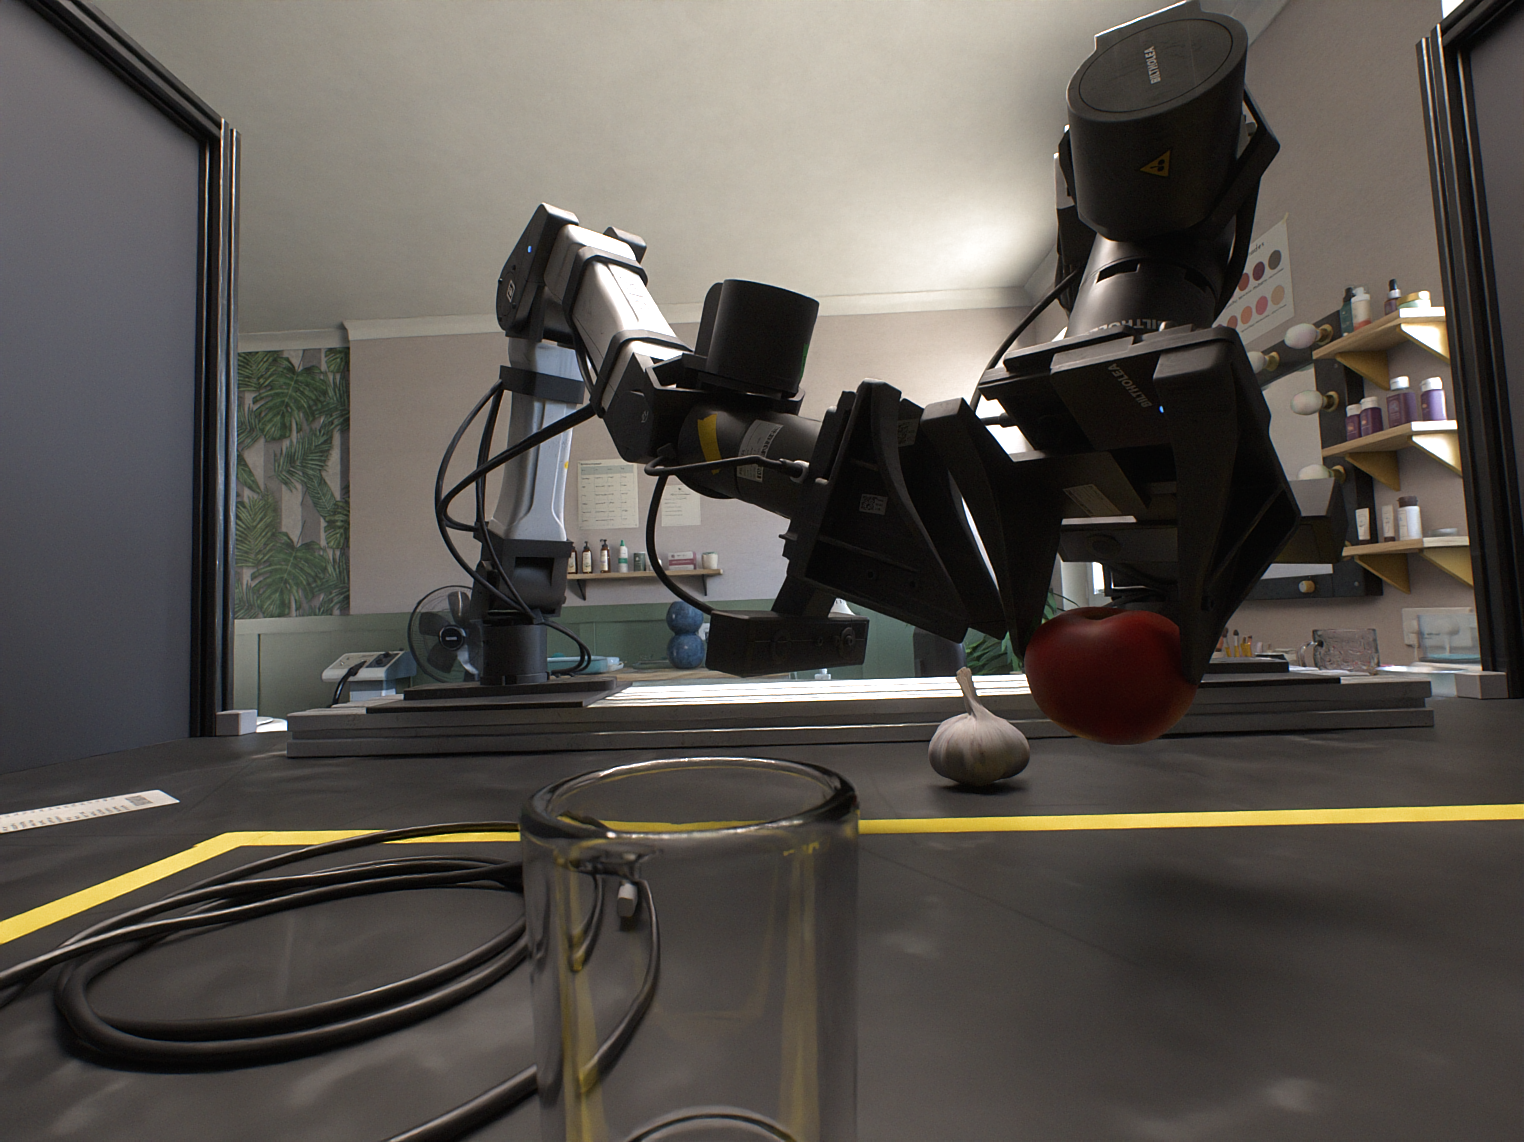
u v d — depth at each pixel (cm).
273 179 249.2
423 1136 14.9
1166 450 30.5
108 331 71.9
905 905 26.9
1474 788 39.8
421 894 29.8
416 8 182.7
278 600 372.1
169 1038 19.3
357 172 247.3
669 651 315.5
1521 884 26.5
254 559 373.9
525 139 233.9
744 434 39.2
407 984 21.4
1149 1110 15.5
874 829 36.5
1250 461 25.6
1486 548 73.9
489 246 298.9
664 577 44.9
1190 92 23.6
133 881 32.5
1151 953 22.4
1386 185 155.3
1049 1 187.7
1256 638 203.6
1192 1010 19.2
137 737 73.4
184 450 80.6
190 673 80.2
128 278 74.4
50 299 66.2
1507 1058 16.7
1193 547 25.2
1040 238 308.8
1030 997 20.2
